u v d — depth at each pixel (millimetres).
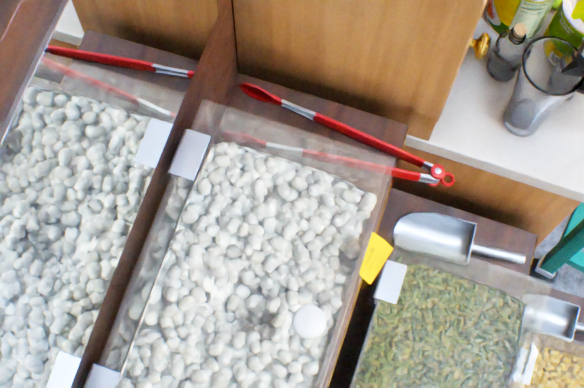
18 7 405
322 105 981
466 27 802
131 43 576
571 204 1089
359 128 973
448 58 864
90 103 535
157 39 631
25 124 448
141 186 715
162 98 695
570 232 1656
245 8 904
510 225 1216
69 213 560
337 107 981
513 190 1104
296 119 975
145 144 688
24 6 411
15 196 463
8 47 408
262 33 943
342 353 1093
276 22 911
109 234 666
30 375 575
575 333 1304
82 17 478
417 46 863
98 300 690
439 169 935
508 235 1144
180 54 706
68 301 613
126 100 605
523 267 1130
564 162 1049
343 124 951
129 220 711
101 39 519
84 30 487
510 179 1077
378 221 939
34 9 423
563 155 1052
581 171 1046
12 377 540
